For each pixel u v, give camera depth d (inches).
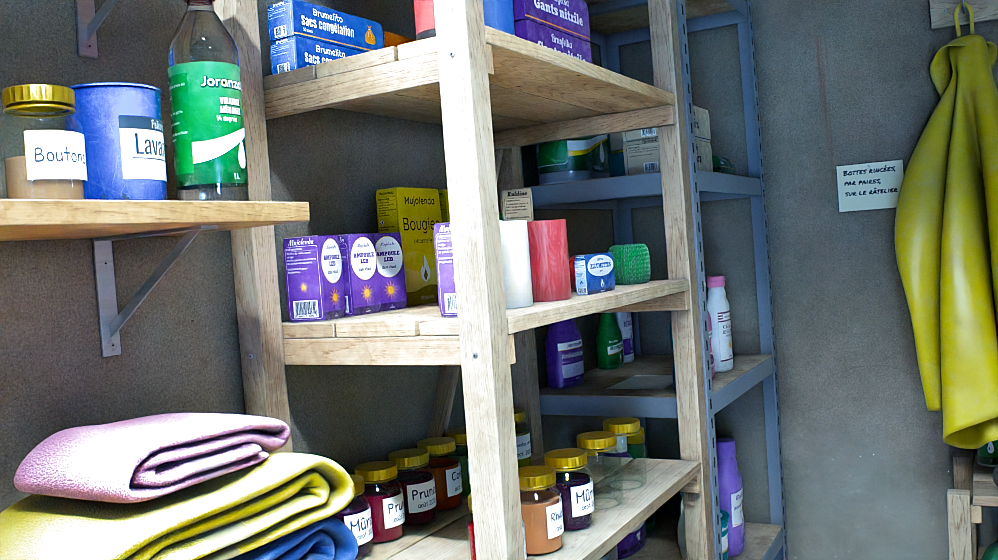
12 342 35.58
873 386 81.61
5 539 30.98
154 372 41.68
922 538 80.09
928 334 69.90
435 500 54.01
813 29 82.37
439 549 48.58
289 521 34.47
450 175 38.85
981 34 75.19
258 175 45.78
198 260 44.39
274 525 34.02
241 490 32.67
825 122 82.38
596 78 50.45
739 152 86.69
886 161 79.71
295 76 45.45
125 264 40.59
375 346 43.65
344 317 48.59
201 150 37.59
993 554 68.94
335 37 49.25
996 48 73.30
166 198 36.52
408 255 54.56
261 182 45.95
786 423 85.92
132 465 29.97
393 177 59.20
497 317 38.98
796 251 84.48
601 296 50.04
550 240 48.79
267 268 46.01
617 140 81.66
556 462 49.92
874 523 82.20
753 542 81.90
